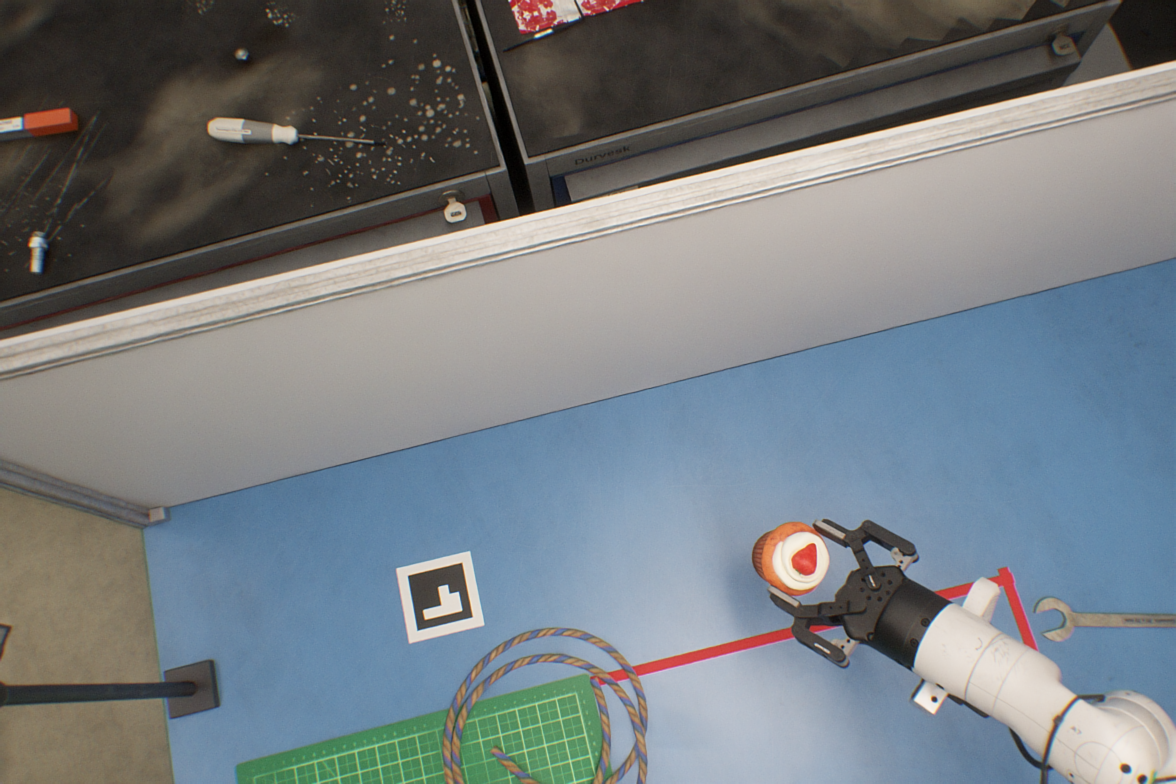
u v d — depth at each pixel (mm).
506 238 825
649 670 1294
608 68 1181
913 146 835
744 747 1266
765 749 1265
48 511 2088
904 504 1345
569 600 1320
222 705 1292
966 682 895
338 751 1272
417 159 1154
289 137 1145
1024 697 862
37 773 1949
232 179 1152
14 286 1121
